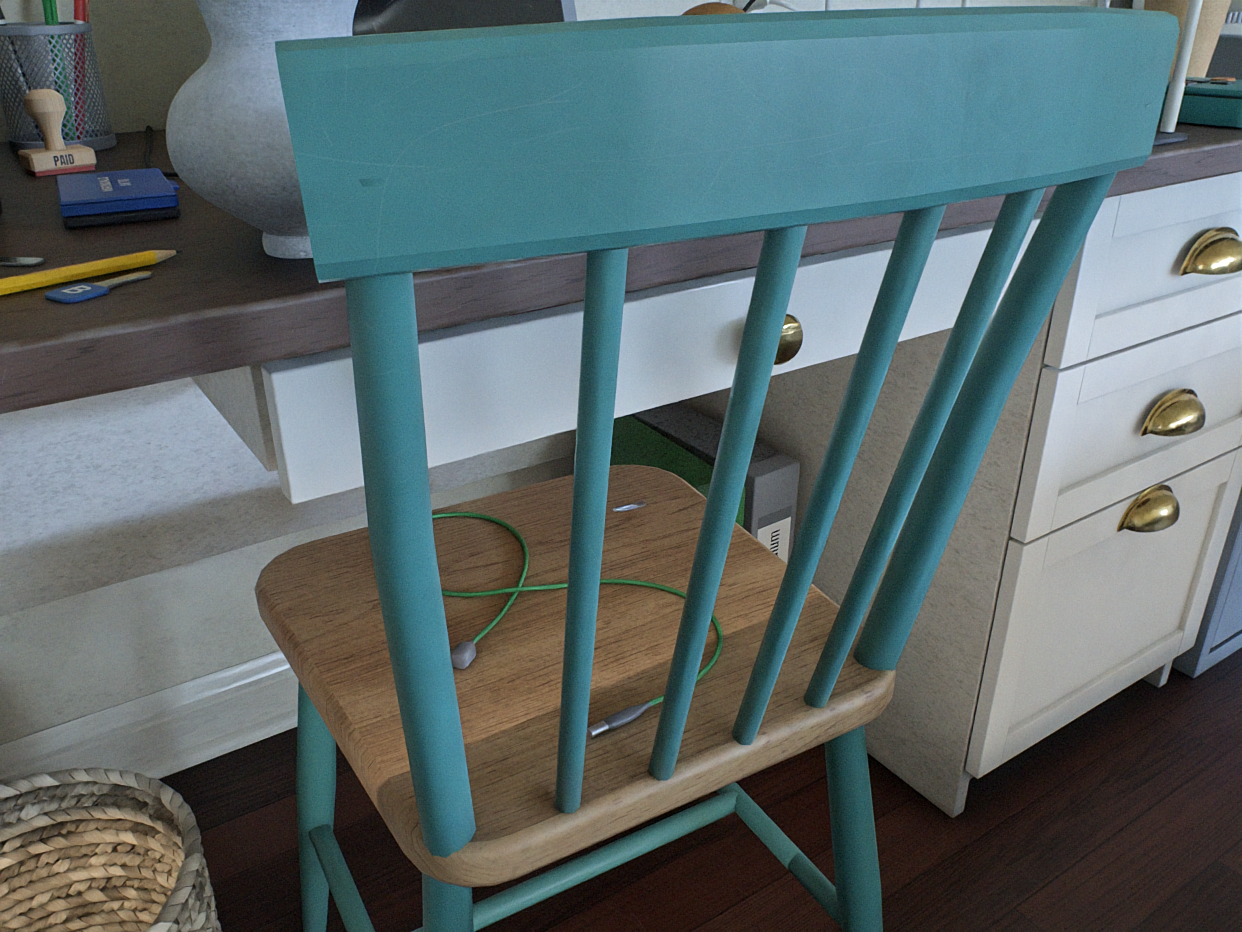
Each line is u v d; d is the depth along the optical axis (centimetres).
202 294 47.1
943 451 59.9
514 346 57.4
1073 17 39.9
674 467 116.8
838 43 33.9
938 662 111.6
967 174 39.3
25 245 55.7
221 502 109.3
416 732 48.5
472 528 85.9
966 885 107.6
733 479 44.8
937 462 60.5
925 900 105.9
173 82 98.4
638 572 79.5
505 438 59.3
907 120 36.4
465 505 89.7
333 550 82.8
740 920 103.8
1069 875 108.7
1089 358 92.4
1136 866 109.8
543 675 67.9
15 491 97.3
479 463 126.3
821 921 103.6
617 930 102.7
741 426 42.9
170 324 44.1
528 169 32.0
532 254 33.4
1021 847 112.2
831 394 115.2
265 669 127.3
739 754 61.7
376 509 40.0
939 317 78.0
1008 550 100.0
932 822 115.6
